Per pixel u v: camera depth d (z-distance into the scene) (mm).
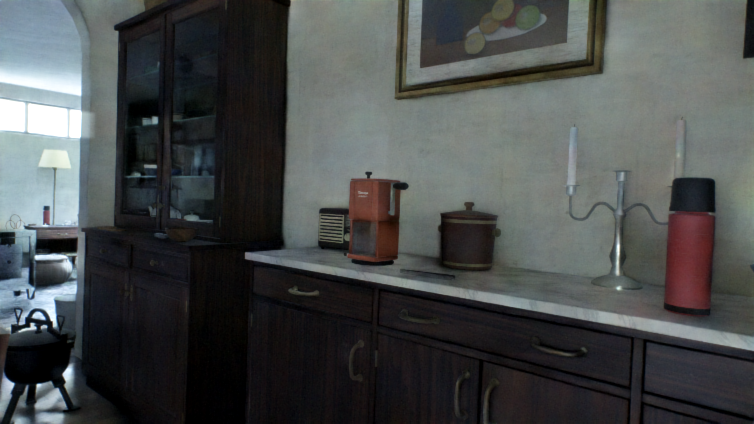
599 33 1363
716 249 1214
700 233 905
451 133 1700
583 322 961
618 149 1358
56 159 6631
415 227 1795
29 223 6959
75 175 7387
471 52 1639
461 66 1661
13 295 4696
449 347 1155
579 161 1424
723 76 1208
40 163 6611
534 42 1500
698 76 1241
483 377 1099
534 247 1508
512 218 1554
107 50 3003
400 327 1249
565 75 1426
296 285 1506
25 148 6883
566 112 1449
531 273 1404
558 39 1454
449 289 1139
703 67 1234
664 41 1289
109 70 3017
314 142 2144
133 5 3112
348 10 2017
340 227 1792
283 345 1543
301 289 1491
